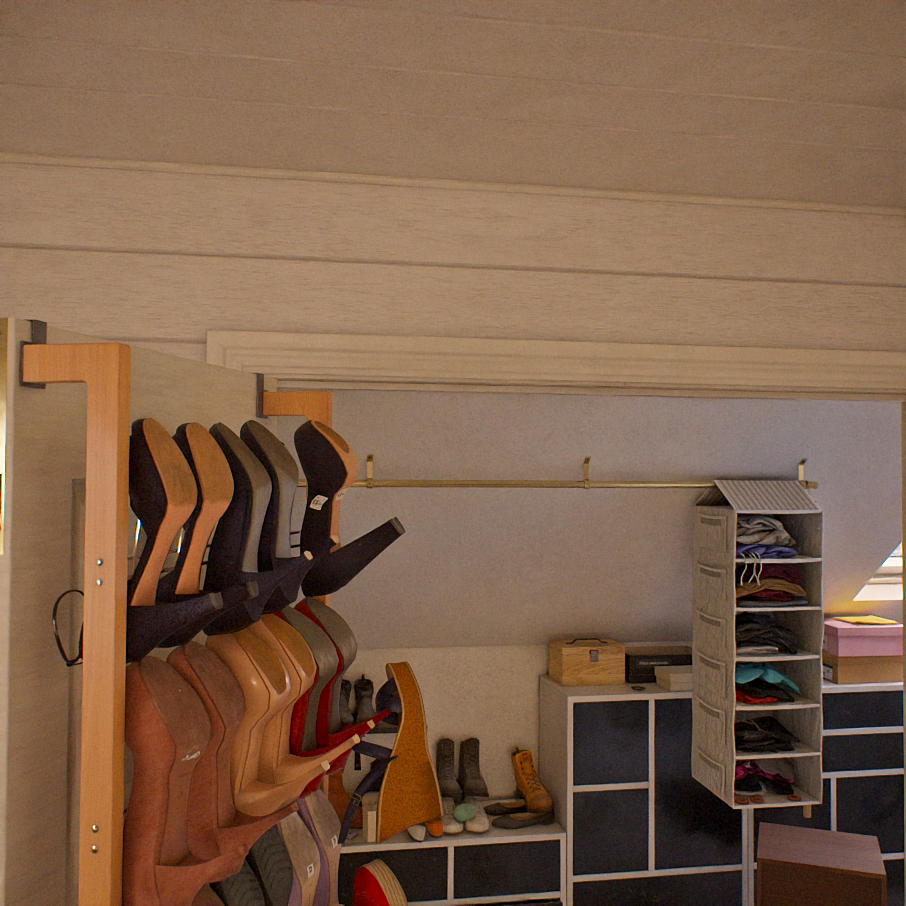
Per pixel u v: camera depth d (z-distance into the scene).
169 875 0.896
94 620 0.891
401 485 2.949
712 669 3.108
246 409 1.397
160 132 1.365
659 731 3.597
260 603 1.074
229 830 1.005
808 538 3.122
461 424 2.865
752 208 1.684
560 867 3.515
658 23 1.025
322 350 1.531
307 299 1.543
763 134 1.358
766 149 1.420
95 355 0.899
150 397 1.145
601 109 1.268
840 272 1.711
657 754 3.593
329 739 1.335
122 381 0.898
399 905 1.329
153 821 0.905
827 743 3.716
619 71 1.148
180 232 1.510
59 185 1.480
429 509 3.164
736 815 3.643
